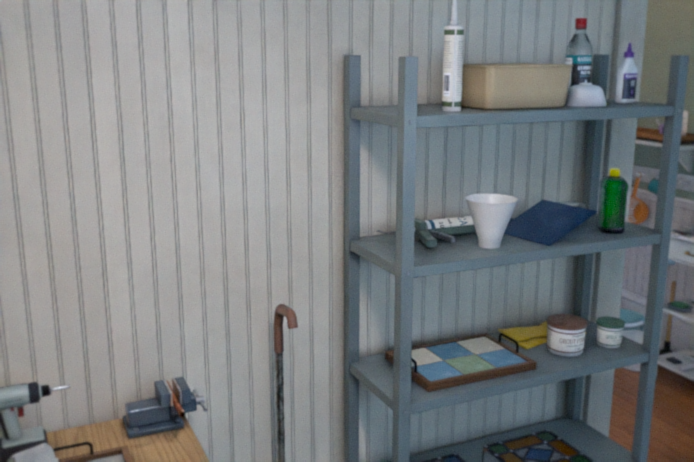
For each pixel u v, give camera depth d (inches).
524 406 105.81
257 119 80.76
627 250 191.62
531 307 102.43
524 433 103.48
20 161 71.94
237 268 83.48
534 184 98.13
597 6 96.19
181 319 82.05
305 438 91.92
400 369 77.49
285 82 81.17
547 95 80.90
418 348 91.82
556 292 103.72
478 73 78.77
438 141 90.71
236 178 81.21
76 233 75.51
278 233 84.62
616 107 82.61
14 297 74.37
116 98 74.33
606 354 92.12
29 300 75.02
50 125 72.36
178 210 79.32
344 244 87.16
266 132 81.49
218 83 78.20
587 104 83.31
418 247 83.02
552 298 103.66
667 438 143.11
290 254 85.79
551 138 97.67
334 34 82.31
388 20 84.61
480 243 83.16
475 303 98.31
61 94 72.17
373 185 88.32
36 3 69.62
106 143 74.85
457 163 92.51
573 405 106.58
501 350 91.13
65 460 69.56
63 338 77.21
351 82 81.81
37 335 76.07
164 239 79.37
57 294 76.02
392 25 84.94
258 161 81.82
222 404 86.29
